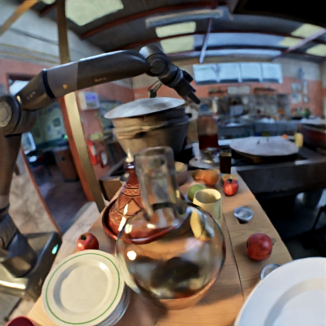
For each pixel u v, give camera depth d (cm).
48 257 46.1
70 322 15.1
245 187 57.6
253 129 246.1
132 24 204.5
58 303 18.7
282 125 221.9
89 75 28.7
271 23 179.3
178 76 38.0
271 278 12.3
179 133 103.1
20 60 103.3
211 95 444.9
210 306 20.4
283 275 12.0
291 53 278.3
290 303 9.1
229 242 34.6
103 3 136.2
